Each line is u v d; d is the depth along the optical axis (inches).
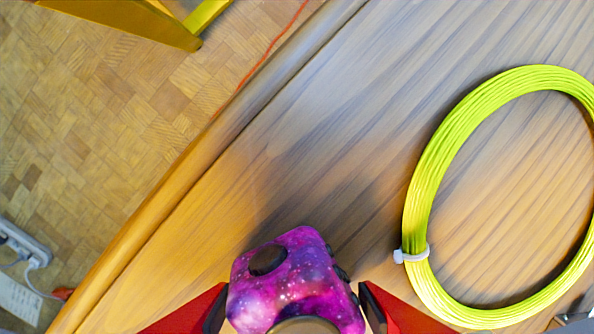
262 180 4.20
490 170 4.88
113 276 4.00
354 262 4.64
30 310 27.78
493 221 5.05
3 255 26.42
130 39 26.90
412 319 2.84
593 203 5.59
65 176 27.22
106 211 28.57
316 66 4.12
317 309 3.18
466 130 4.18
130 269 4.00
